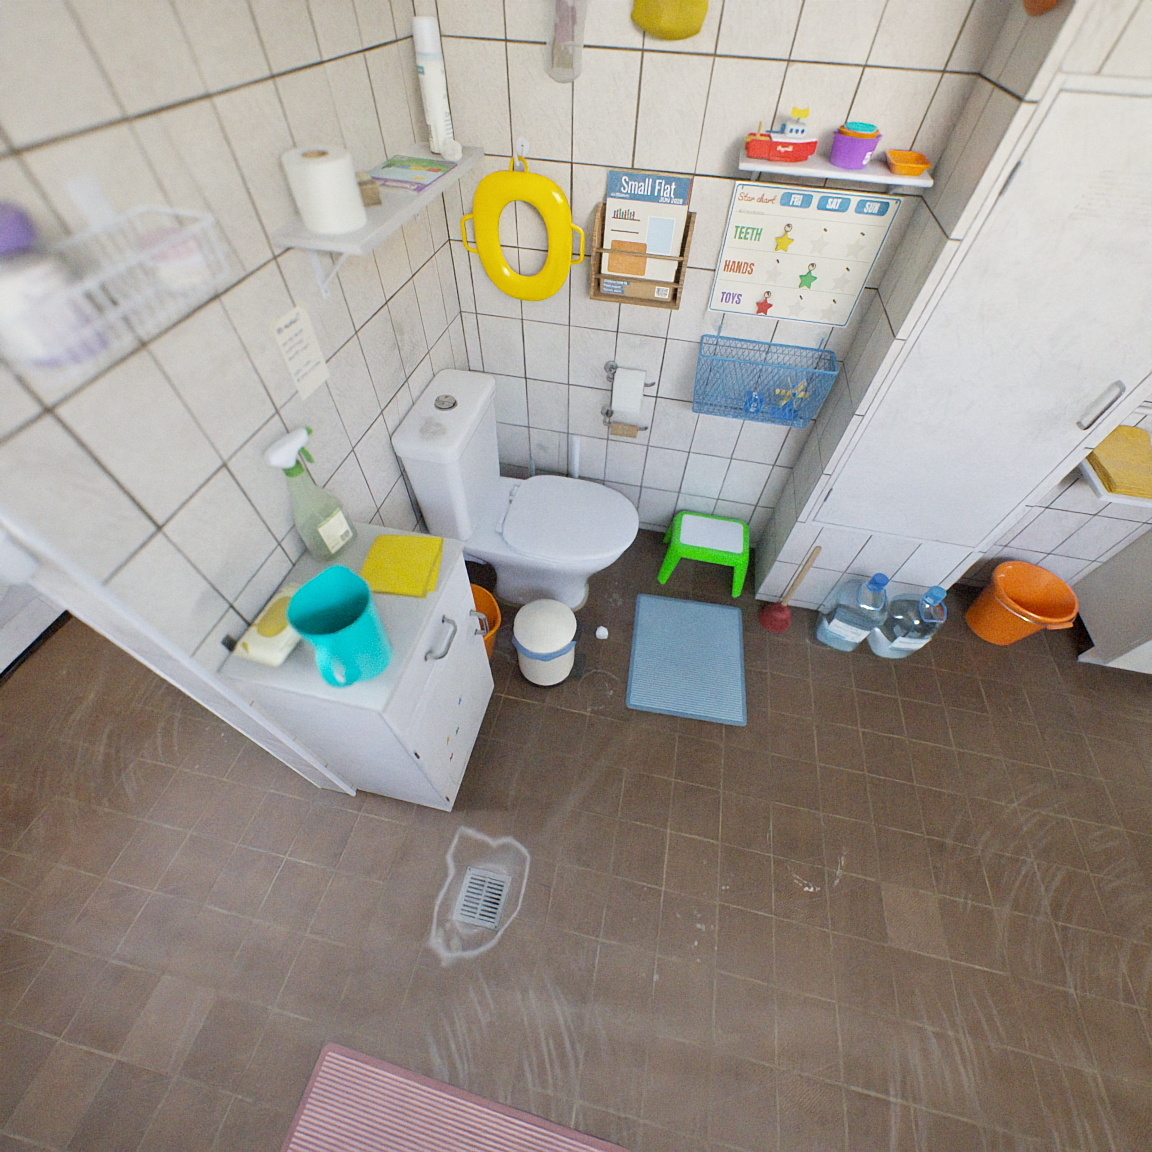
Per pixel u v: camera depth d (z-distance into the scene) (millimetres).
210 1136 1100
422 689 1053
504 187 1296
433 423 1374
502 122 1242
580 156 1261
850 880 1434
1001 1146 1125
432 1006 1243
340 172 806
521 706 1726
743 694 1772
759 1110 1148
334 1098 1138
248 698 1007
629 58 1109
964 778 1619
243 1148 1091
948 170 1074
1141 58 794
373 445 1283
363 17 974
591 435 1914
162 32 636
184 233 589
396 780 1326
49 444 598
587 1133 1119
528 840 1474
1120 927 1383
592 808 1532
